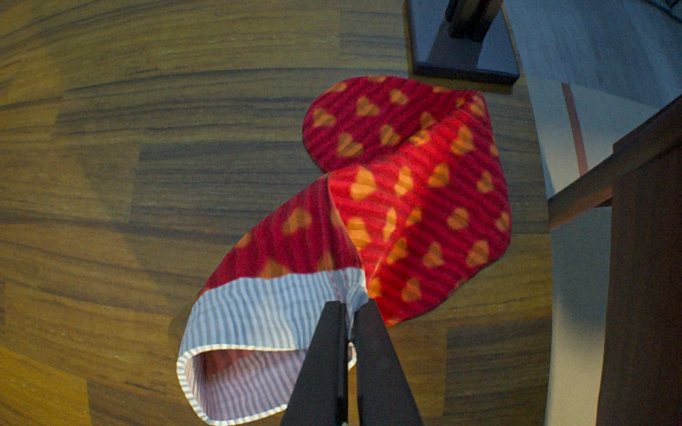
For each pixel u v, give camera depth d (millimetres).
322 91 190
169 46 198
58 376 150
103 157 180
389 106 184
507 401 153
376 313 87
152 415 149
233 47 197
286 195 176
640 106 1027
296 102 188
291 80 191
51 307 159
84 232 170
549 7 1122
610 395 179
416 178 155
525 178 180
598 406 189
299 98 189
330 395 63
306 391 65
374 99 184
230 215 174
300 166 180
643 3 1208
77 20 208
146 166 179
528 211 176
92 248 168
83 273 165
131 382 152
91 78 194
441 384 156
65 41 203
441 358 159
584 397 382
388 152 178
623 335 183
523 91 193
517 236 173
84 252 168
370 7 205
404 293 162
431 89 186
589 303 414
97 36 203
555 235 436
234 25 201
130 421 147
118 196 175
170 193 176
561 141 975
